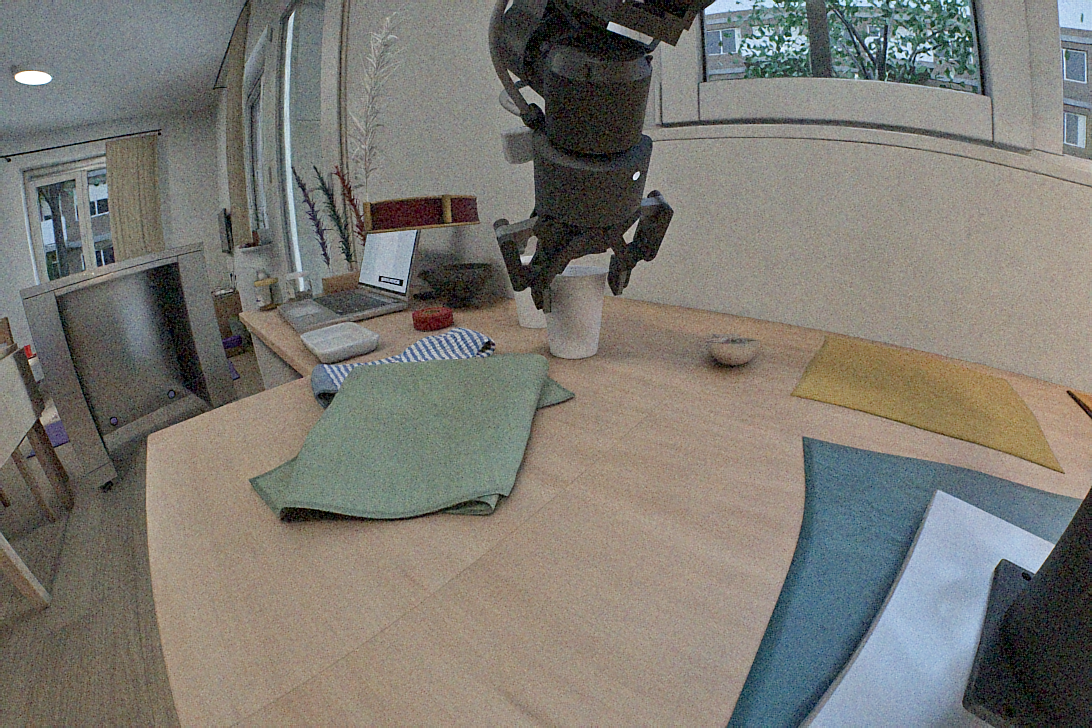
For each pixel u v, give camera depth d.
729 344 0.327
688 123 0.618
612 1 0.135
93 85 1.372
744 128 0.453
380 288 0.814
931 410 0.245
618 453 0.230
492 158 0.737
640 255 0.330
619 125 0.188
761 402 0.283
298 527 0.162
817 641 0.103
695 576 0.142
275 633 0.105
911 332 0.394
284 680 0.088
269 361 0.884
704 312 0.547
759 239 0.491
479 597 0.136
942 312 0.361
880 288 0.408
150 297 1.487
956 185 0.306
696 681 0.099
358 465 0.188
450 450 0.216
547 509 0.185
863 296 0.425
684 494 0.192
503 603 0.133
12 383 0.557
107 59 1.216
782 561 0.143
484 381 0.265
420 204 0.507
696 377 0.332
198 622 0.097
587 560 0.154
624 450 0.233
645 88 0.178
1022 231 0.262
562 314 0.361
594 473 0.212
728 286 0.539
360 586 0.135
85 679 0.335
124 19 0.986
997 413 0.223
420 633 0.118
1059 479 0.132
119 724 0.298
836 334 0.445
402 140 0.902
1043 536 0.102
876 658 0.080
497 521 0.177
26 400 0.629
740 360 0.333
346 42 0.958
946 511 0.130
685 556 0.153
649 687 0.099
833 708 0.069
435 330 0.591
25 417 0.600
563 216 0.240
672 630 0.119
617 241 0.290
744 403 0.283
